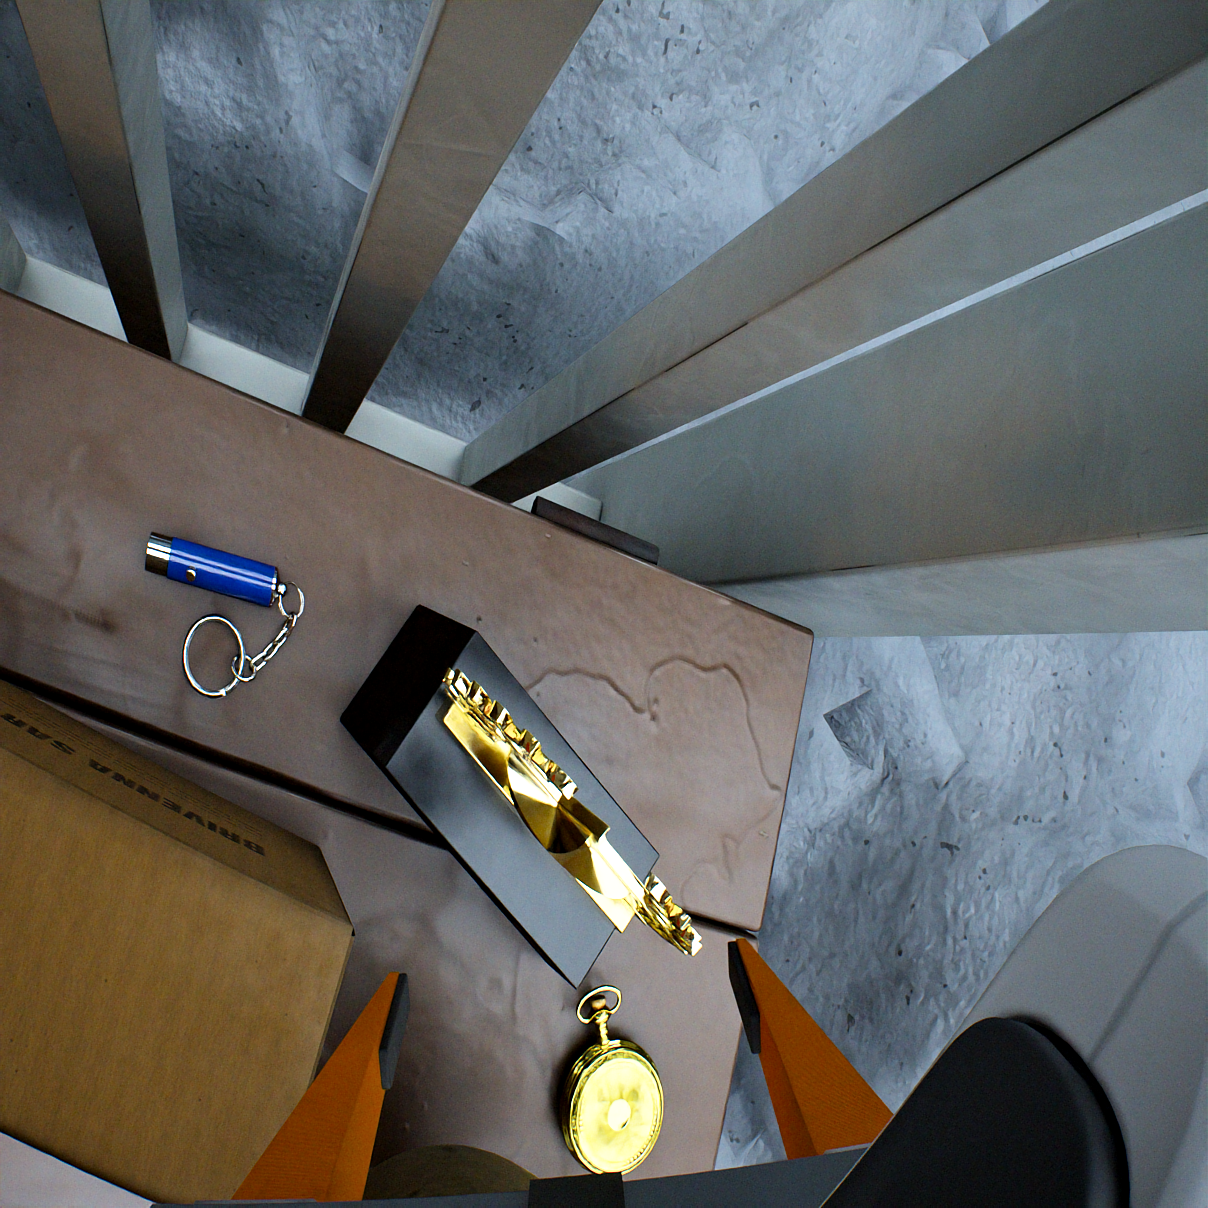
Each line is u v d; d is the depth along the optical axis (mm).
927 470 445
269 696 423
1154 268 340
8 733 300
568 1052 451
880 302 315
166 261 569
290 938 297
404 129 313
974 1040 58
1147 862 56
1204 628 382
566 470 629
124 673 406
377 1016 226
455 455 822
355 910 427
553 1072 448
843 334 343
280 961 295
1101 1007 52
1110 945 54
